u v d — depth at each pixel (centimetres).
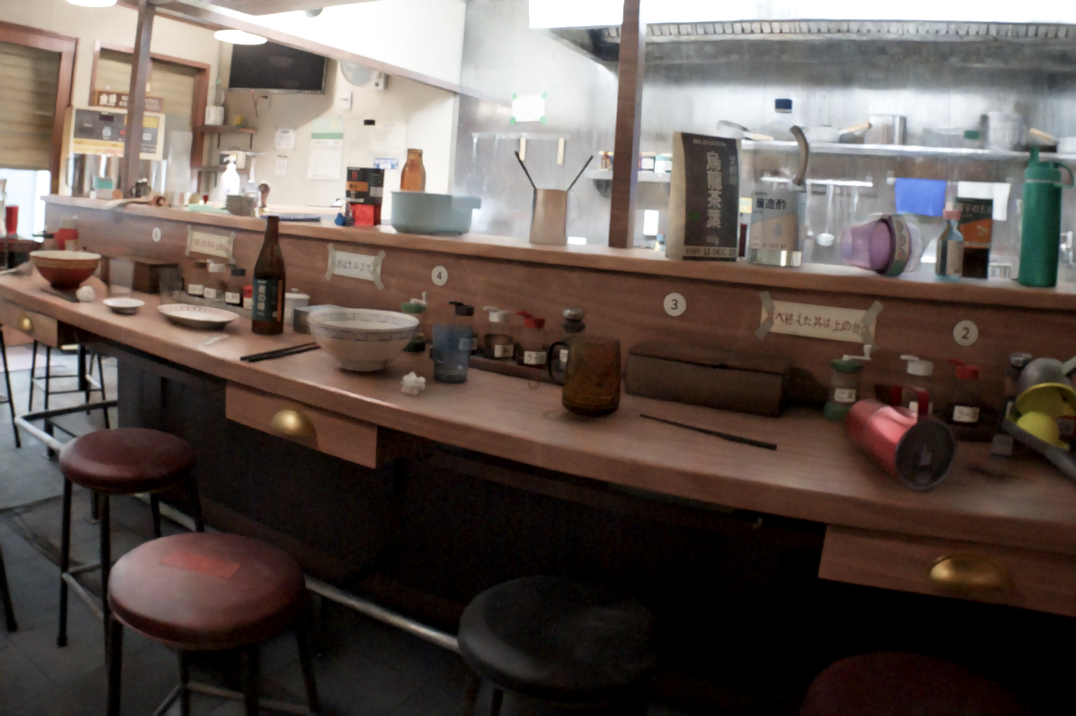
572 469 94.9
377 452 111.9
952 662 81.1
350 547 196.1
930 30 308.8
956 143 311.8
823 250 344.4
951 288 109.6
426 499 184.3
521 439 98.6
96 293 179.3
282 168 513.7
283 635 165.7
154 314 160.6
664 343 130.4
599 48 399.4
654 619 97.5
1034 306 102.9
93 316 150.0
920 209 317.4
